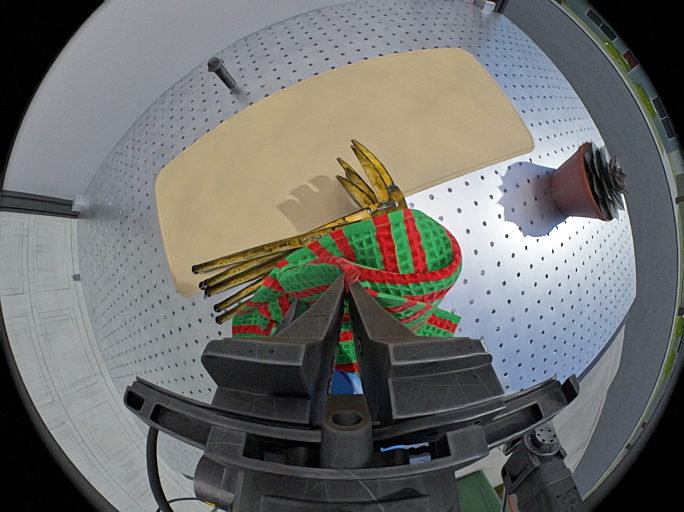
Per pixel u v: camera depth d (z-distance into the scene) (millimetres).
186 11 120
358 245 171
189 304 263
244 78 256
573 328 216
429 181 235
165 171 266
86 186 295
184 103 266
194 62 251
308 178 246
